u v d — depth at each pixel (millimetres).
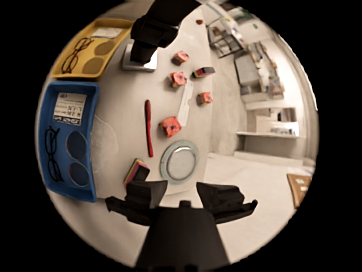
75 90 111
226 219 59
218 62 1986
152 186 89
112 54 139
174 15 52
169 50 246
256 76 1971
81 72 114
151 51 153
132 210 71
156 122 241
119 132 193
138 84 208
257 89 2408
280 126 2837
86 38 71
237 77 2679
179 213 51
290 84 1174
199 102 318
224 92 2032
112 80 171
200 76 302
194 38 310
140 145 221
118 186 187
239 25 1395
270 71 1778
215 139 1825
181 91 277
